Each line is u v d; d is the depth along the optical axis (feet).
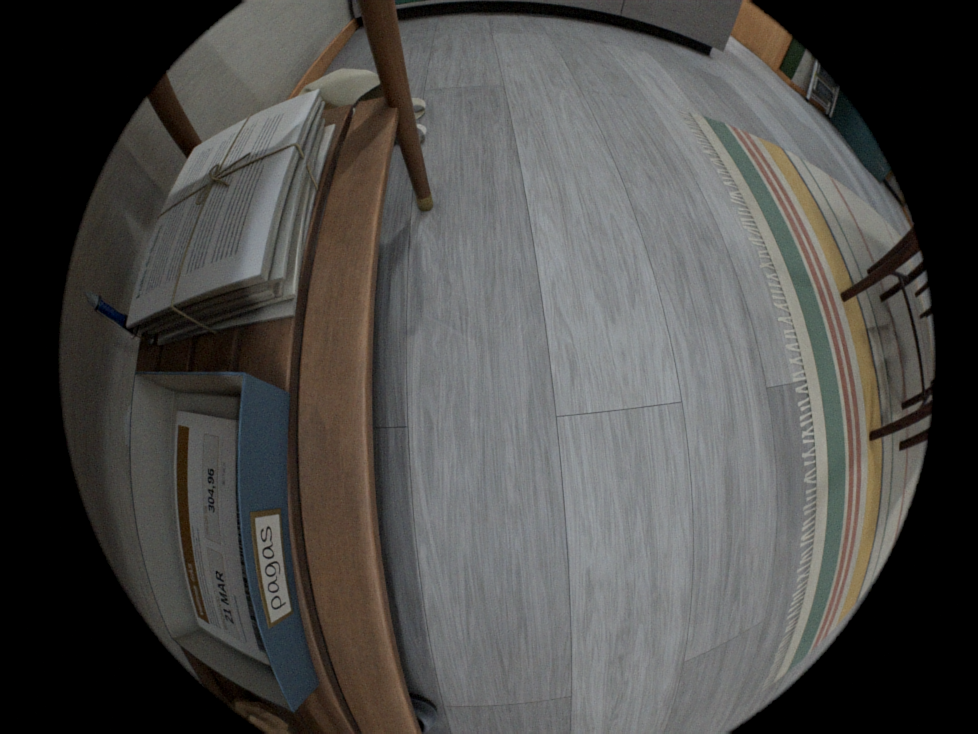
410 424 1.470
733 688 0.979
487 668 1.150
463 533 1.348
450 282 1.661
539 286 1.669
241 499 0.505
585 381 1.545
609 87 2.278
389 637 0.607
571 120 2.073
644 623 1.219
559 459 1.447
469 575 1.295
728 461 1.449
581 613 1.246
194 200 0.700
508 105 2.101
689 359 1.591
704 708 0.950
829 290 1.791
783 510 1.363
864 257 2.009
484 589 1.278
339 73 1.647
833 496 1.351
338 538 0.670
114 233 0.613
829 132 3.170
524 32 2.634
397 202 1.799
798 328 1.668
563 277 1.687
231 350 0.783
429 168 1.880
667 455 1.458
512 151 1.939
